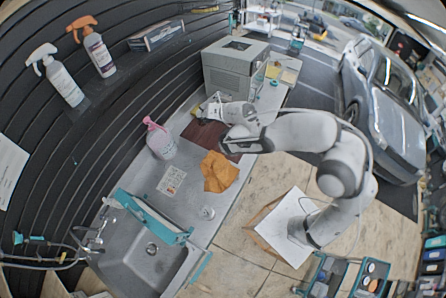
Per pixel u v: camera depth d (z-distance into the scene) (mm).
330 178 265
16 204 193
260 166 1871
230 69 847
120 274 670
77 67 329
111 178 720
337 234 371
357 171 250
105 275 554
